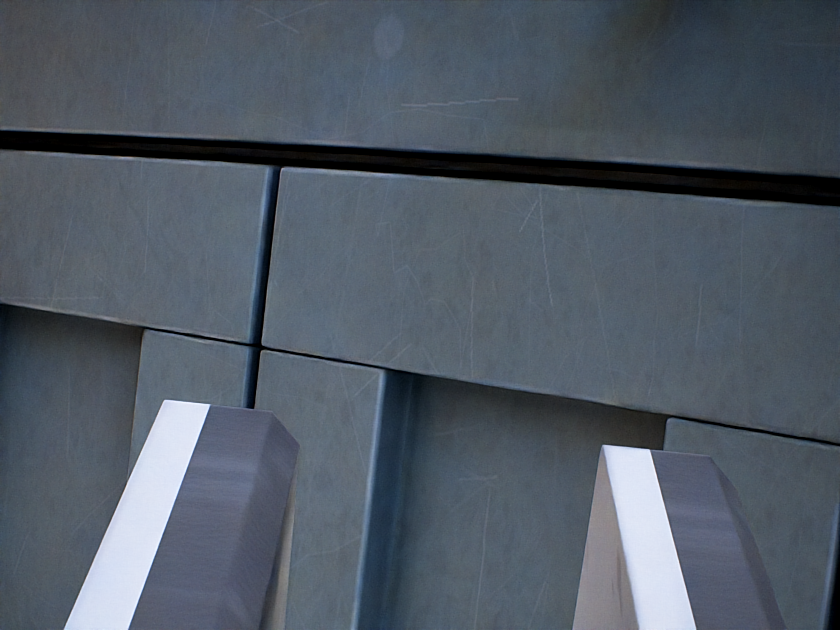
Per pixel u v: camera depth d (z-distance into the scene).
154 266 0.438
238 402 0.417
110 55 0.454
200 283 0.427
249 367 0.416
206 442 0.127
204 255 0.426
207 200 0.426
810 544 0.316
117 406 0.459
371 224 0.390
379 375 0.387
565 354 0.354
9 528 0.489
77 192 0.460
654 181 0.367
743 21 0.329
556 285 0.356
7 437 0.491
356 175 0.394
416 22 0.384
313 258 0.402
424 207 0.380
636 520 0.122
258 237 0.414
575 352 0.352
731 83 0.330
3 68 0.485
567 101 0.356
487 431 0.378
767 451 0.323
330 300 0.398
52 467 0.477
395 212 0.386
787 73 0.322
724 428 0.330
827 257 0.316
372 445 0.388
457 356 0.373
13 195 0.479
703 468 0.132
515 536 0.372
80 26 0.463
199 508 0.117
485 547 0.377
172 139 0.440
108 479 0.461
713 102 0.333
